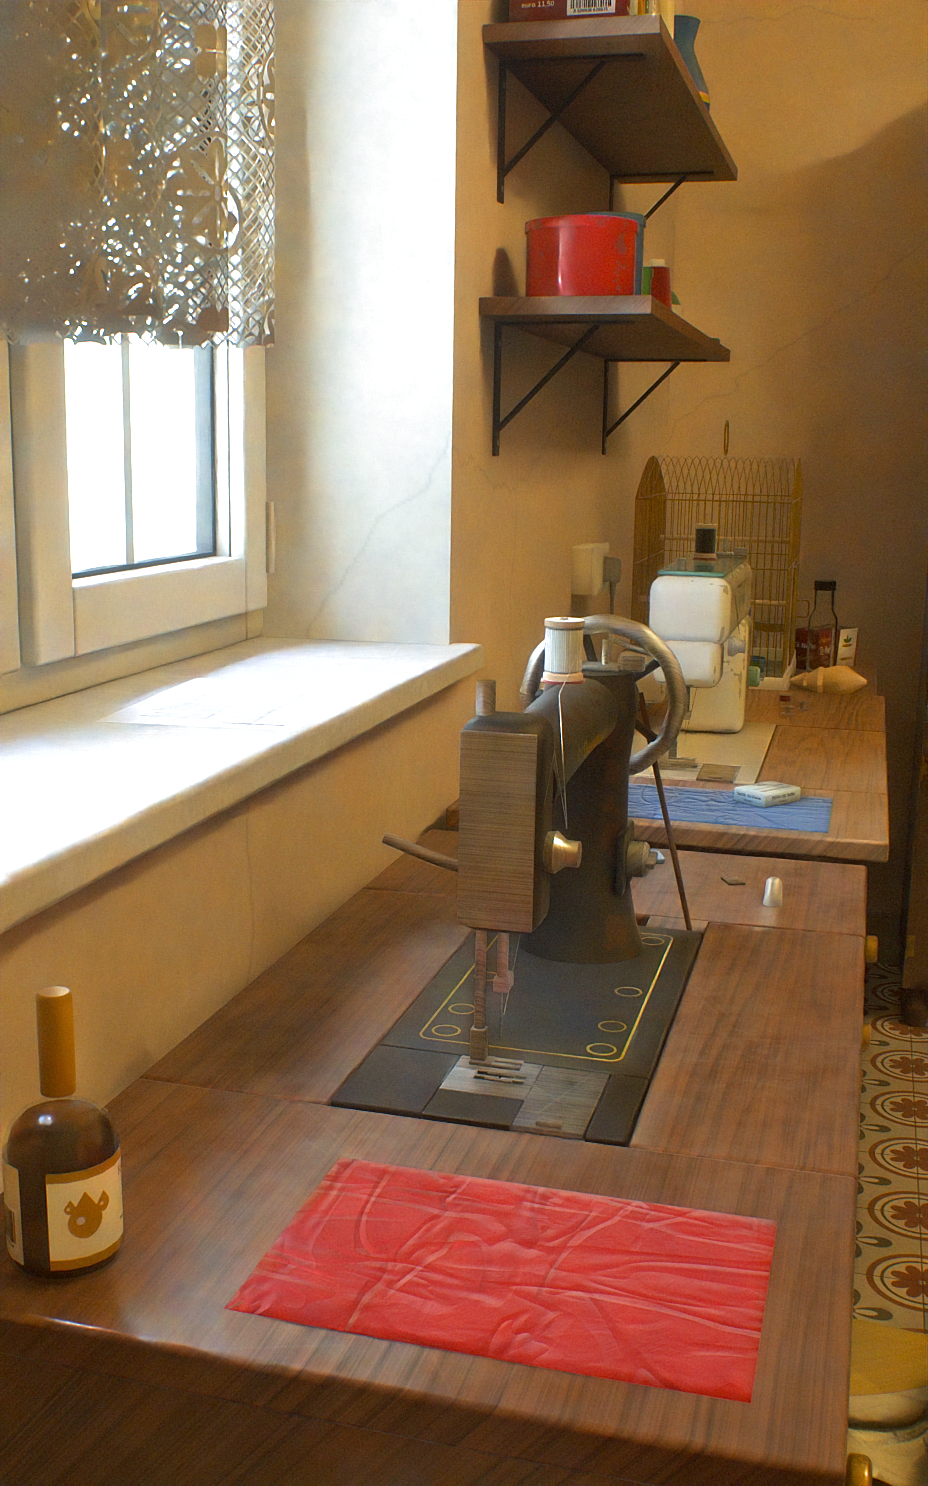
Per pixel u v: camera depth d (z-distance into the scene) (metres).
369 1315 0.682
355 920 1.257
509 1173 0.820
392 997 1.082
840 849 1.498
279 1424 0.654
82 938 0.926
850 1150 0.849
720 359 2.478
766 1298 0.699
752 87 3.140
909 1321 1.996
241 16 1.525
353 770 1.404
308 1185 0.804
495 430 1.818
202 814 1.001
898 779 3.332
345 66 1.602
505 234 1.816
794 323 3.209
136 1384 0.672
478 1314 0.684
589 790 1.138
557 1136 0.871
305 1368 0.643
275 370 1.692
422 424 1.655
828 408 3.223
